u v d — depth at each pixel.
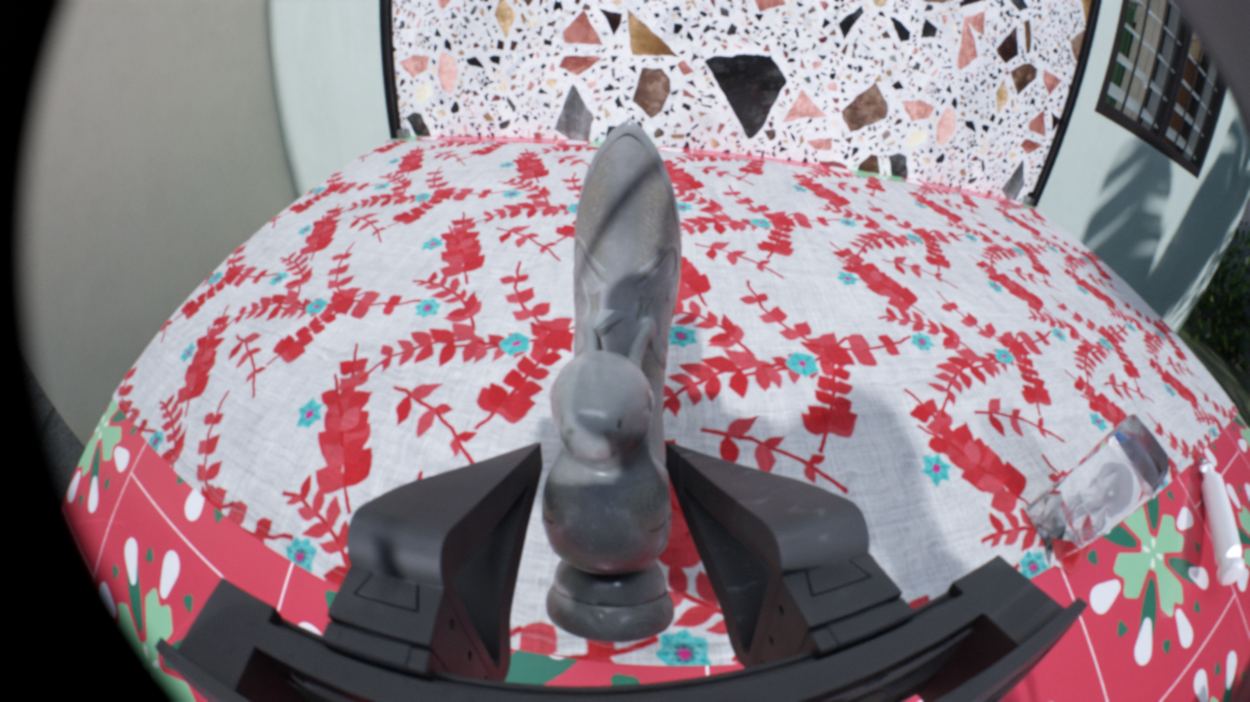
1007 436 0.247
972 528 0.184
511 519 0.085
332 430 0.166
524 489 0.093
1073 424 0.254
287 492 0.117
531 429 0.216
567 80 0.605
